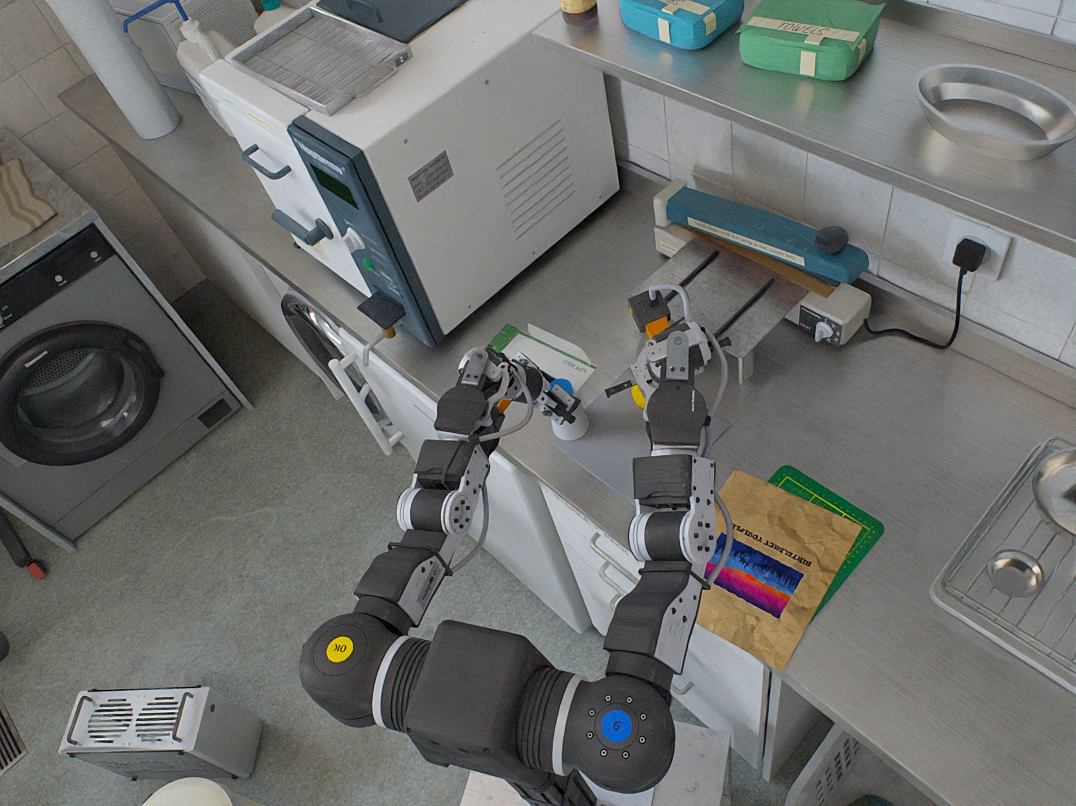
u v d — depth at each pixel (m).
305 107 1.310
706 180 1.542
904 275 1.340
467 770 1.977
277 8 2.059
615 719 0.789
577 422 1.345
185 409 2.626
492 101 1.333
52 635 2.416
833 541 1.187
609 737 0.781
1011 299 1.218
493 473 1.547
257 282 2.318
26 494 2.391
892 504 1.207
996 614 1.041
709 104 1.033
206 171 2.047
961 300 1.288
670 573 0.903
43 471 2.392
